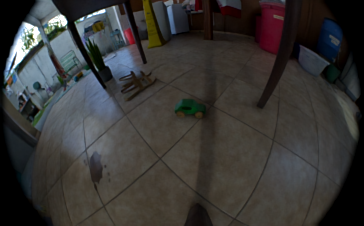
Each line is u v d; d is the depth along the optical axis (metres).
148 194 0.214
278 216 0.084
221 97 0.440
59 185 0.165
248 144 0.275
